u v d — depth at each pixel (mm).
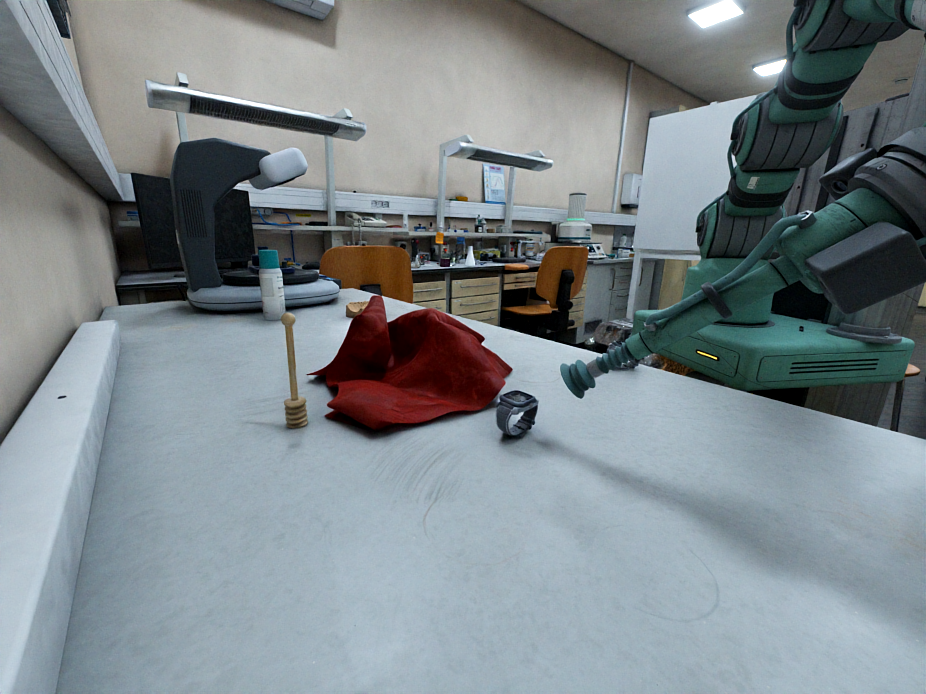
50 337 459
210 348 620
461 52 2681
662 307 4090
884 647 176
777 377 616
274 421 381
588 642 176
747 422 390
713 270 744
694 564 219
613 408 419
